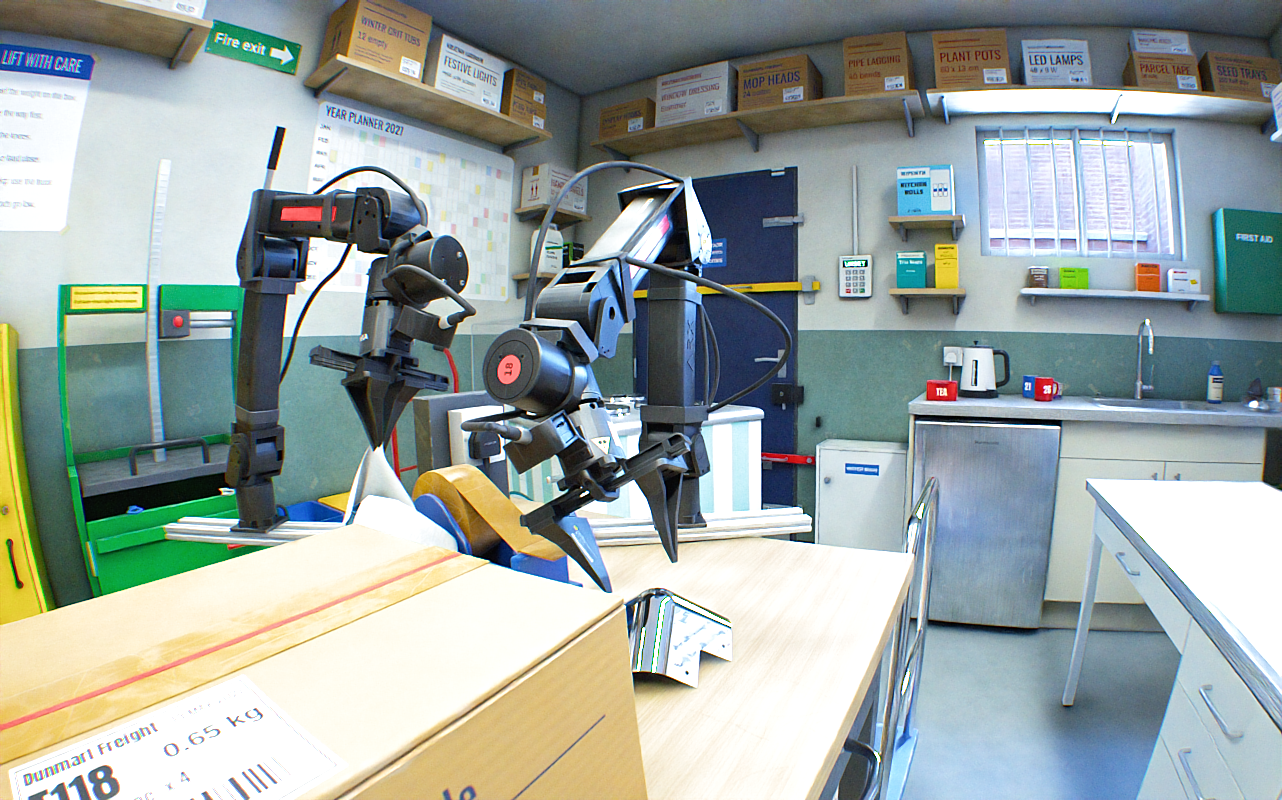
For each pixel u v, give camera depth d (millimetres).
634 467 476
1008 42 2355
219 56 1217
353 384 484
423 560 261
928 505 951
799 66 2483
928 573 1204
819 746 336
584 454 461
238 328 1325
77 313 802
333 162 1808
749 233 2930
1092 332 2372
